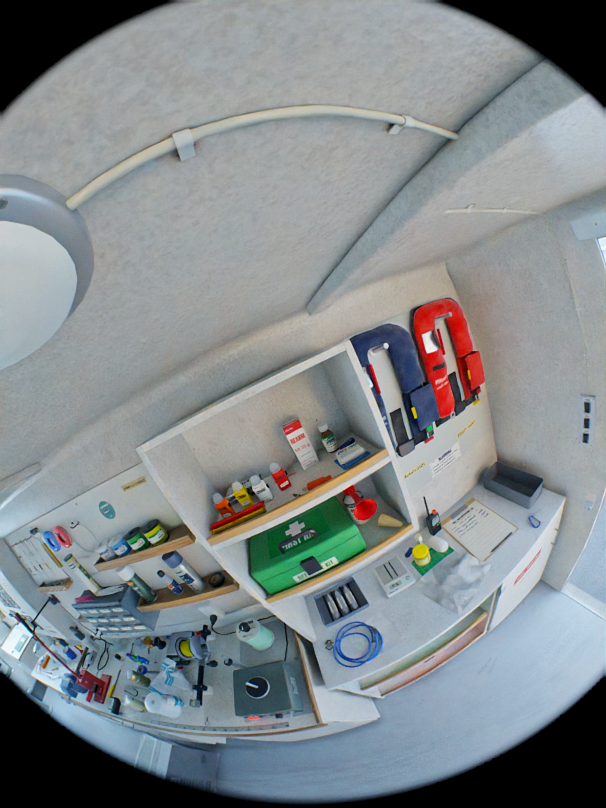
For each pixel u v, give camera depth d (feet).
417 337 2.509
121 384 1.371
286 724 0.752
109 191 0.205
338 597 2.419
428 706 1.161
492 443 3.188
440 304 2.465
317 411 2.490
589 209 0.576
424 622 1.616
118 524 2.054
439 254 2.047
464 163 0.334
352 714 1.093
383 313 2.563
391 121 0.245
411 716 1.079
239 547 2.001
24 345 0.242
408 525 1.933
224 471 2.335
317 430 2.507
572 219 0.811
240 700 0.995
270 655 1.784
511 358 2.375
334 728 0.949
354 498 2.100
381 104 0.210
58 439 1.497
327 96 0.185
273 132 0.251
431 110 0.215
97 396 1.243
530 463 2.509
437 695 1.321
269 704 0.945
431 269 2.630
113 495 2.032
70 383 0.772
